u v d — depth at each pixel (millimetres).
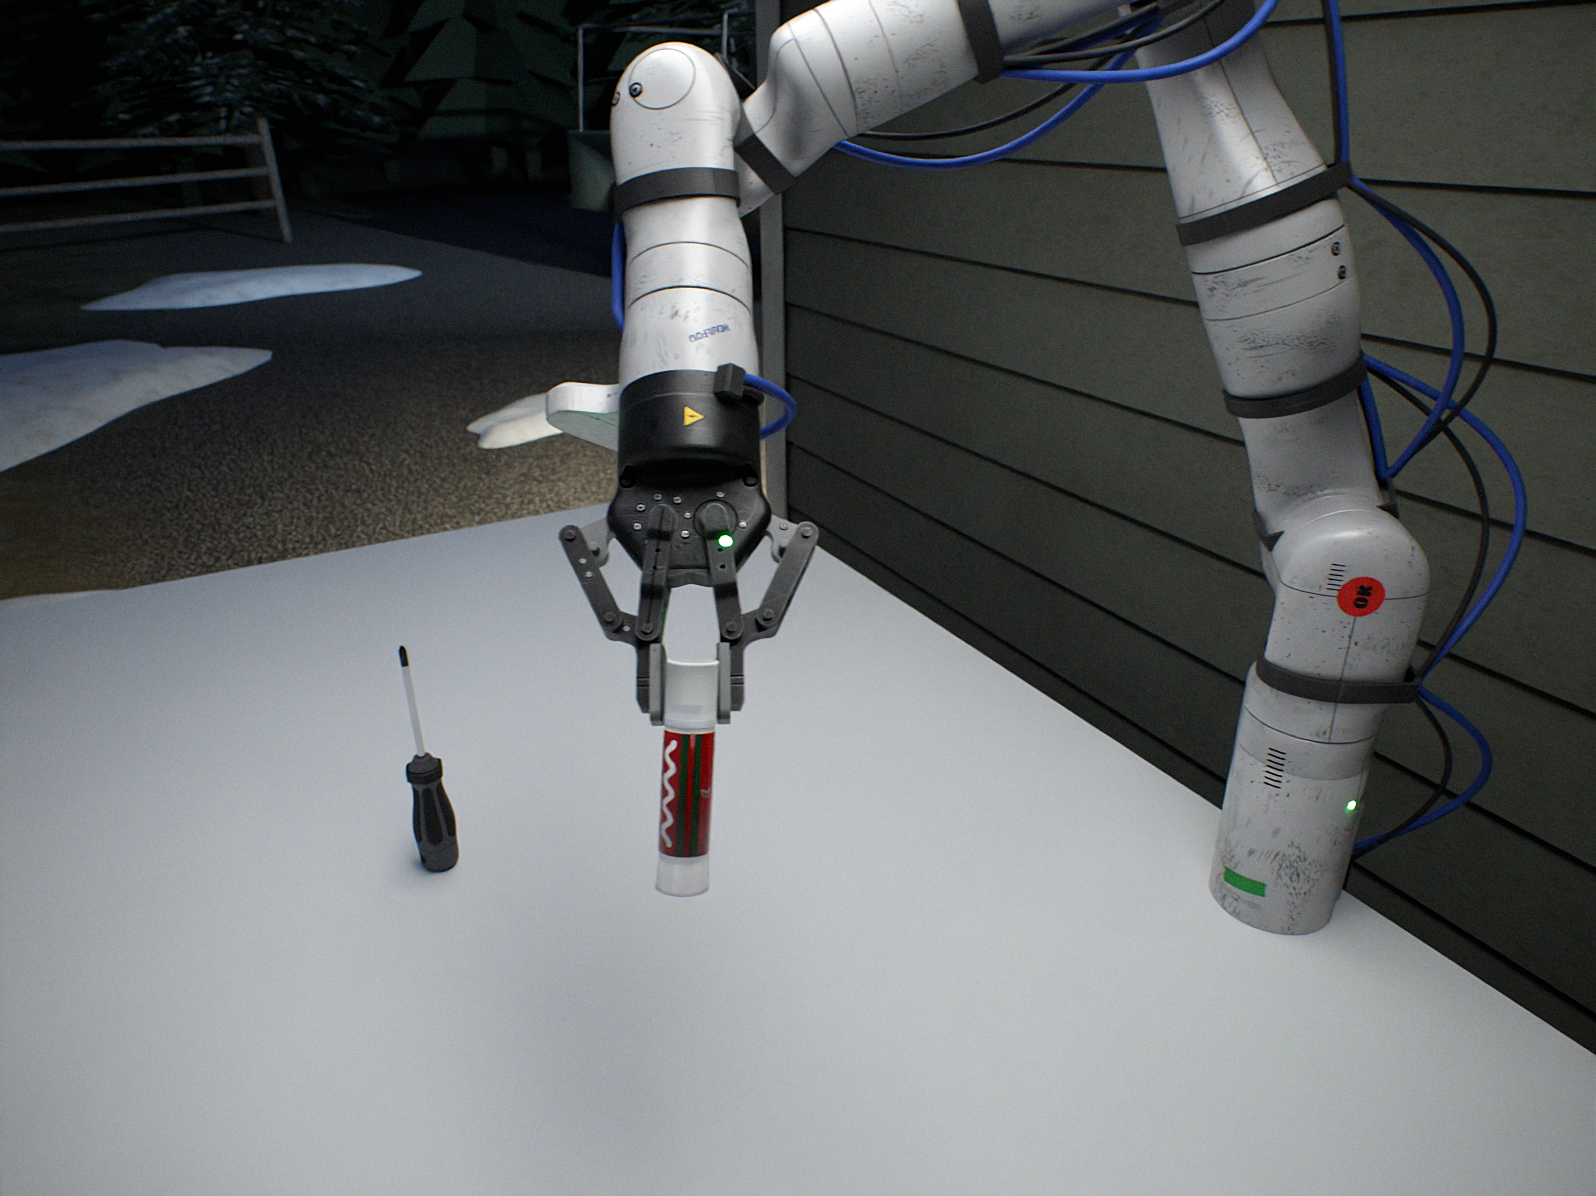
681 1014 751
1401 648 713
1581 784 1046
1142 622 1527
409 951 810
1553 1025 1123
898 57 584
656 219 569
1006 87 1555
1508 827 1124
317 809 975
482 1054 721
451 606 1368
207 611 1361
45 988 779
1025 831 936
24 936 829
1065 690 1726
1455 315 657
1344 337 663
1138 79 573
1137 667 1563
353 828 949
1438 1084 692
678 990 772
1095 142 1421
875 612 1340
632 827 946
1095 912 842
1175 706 1509
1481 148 1004
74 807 981
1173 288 1355
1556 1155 645
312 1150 656
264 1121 675
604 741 1074
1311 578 702
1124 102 1368
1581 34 921
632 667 1215
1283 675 734
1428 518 1131
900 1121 671
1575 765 1048
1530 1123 665
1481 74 995
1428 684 1168
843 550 2291
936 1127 667
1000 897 859
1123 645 1582
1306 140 643
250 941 821
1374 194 631
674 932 826
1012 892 864
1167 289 1364
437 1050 725
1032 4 576
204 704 1149
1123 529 1534
